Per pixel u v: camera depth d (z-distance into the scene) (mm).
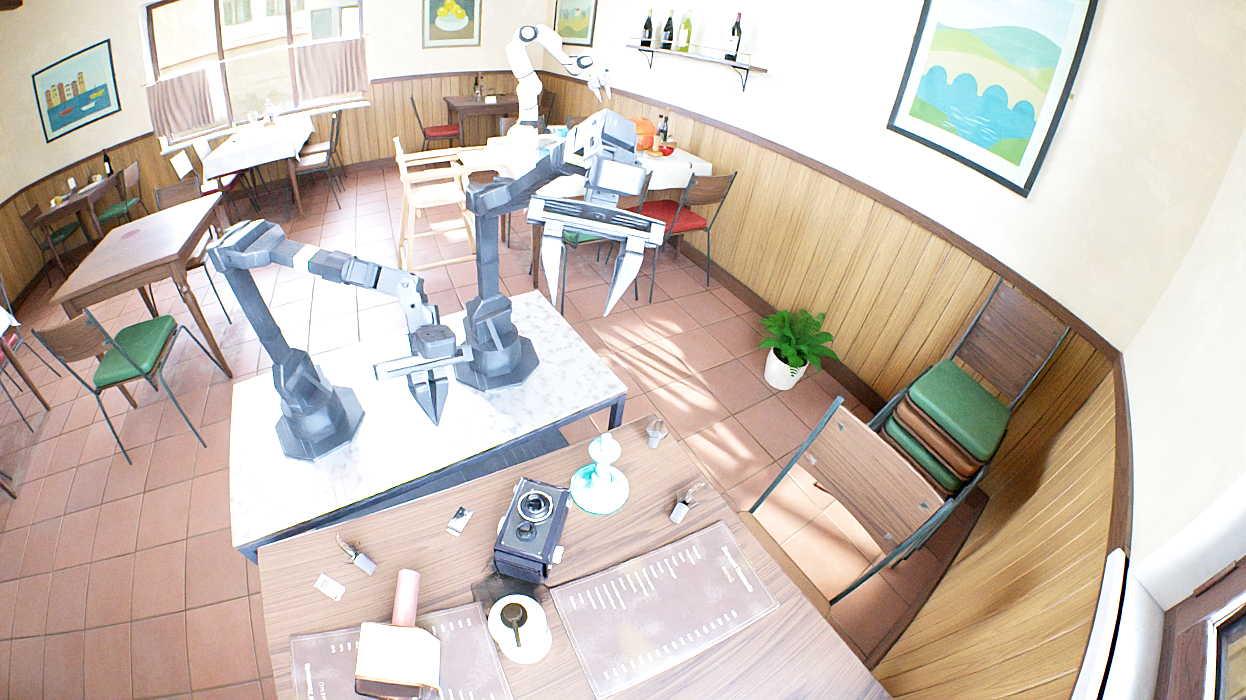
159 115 2137
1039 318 1123
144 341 1044
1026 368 1179
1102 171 839
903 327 1773
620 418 1028
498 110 3716
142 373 942
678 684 459
